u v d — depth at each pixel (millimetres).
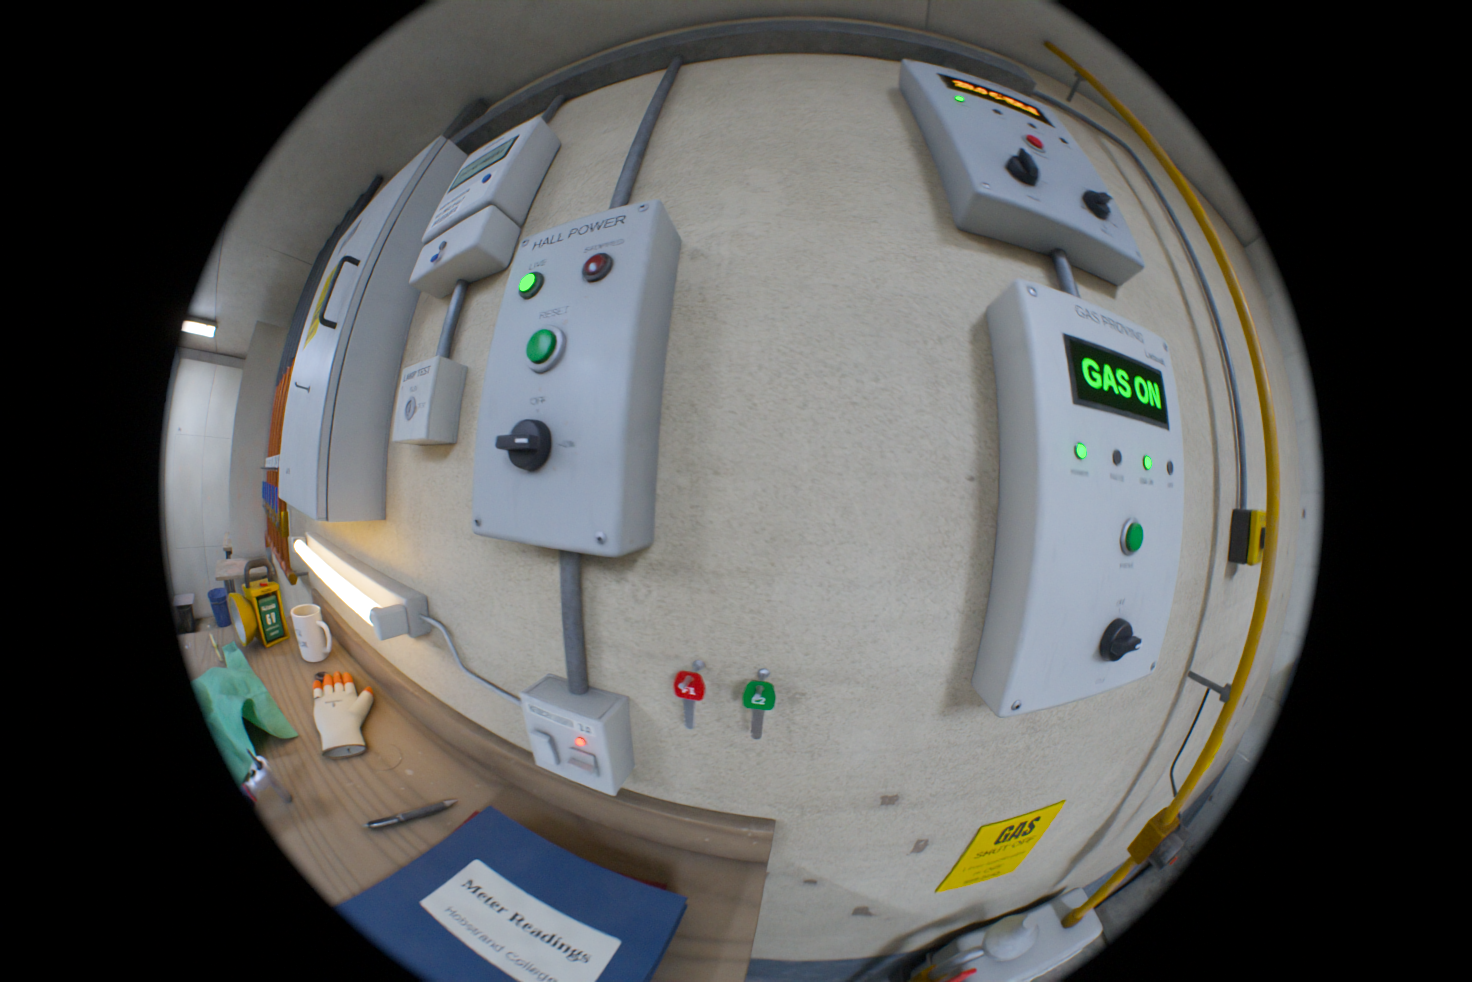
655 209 203
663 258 226
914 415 232
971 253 220
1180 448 133
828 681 240
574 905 121
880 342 236
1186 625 162
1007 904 172
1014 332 180
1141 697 174
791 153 246
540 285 214
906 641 231
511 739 293
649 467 241
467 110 319
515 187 255
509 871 131
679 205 263
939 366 228
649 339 223
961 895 197
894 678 232
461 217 240
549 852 171
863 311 237
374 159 292
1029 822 189
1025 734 207
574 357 208
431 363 258
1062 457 161
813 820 238
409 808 155
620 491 204
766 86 250
